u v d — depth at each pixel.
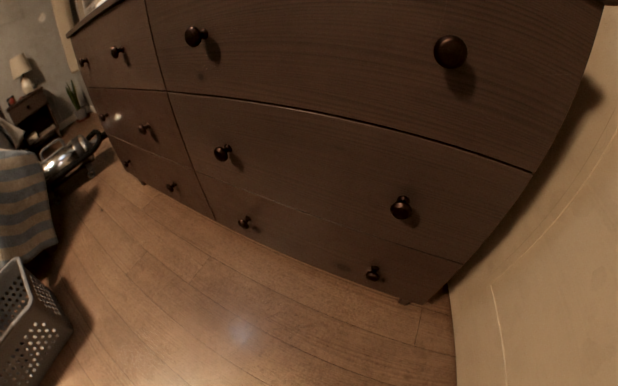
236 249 0.798
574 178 0.242
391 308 0.636
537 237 0.319
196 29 0.283
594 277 0.169
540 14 0.126
